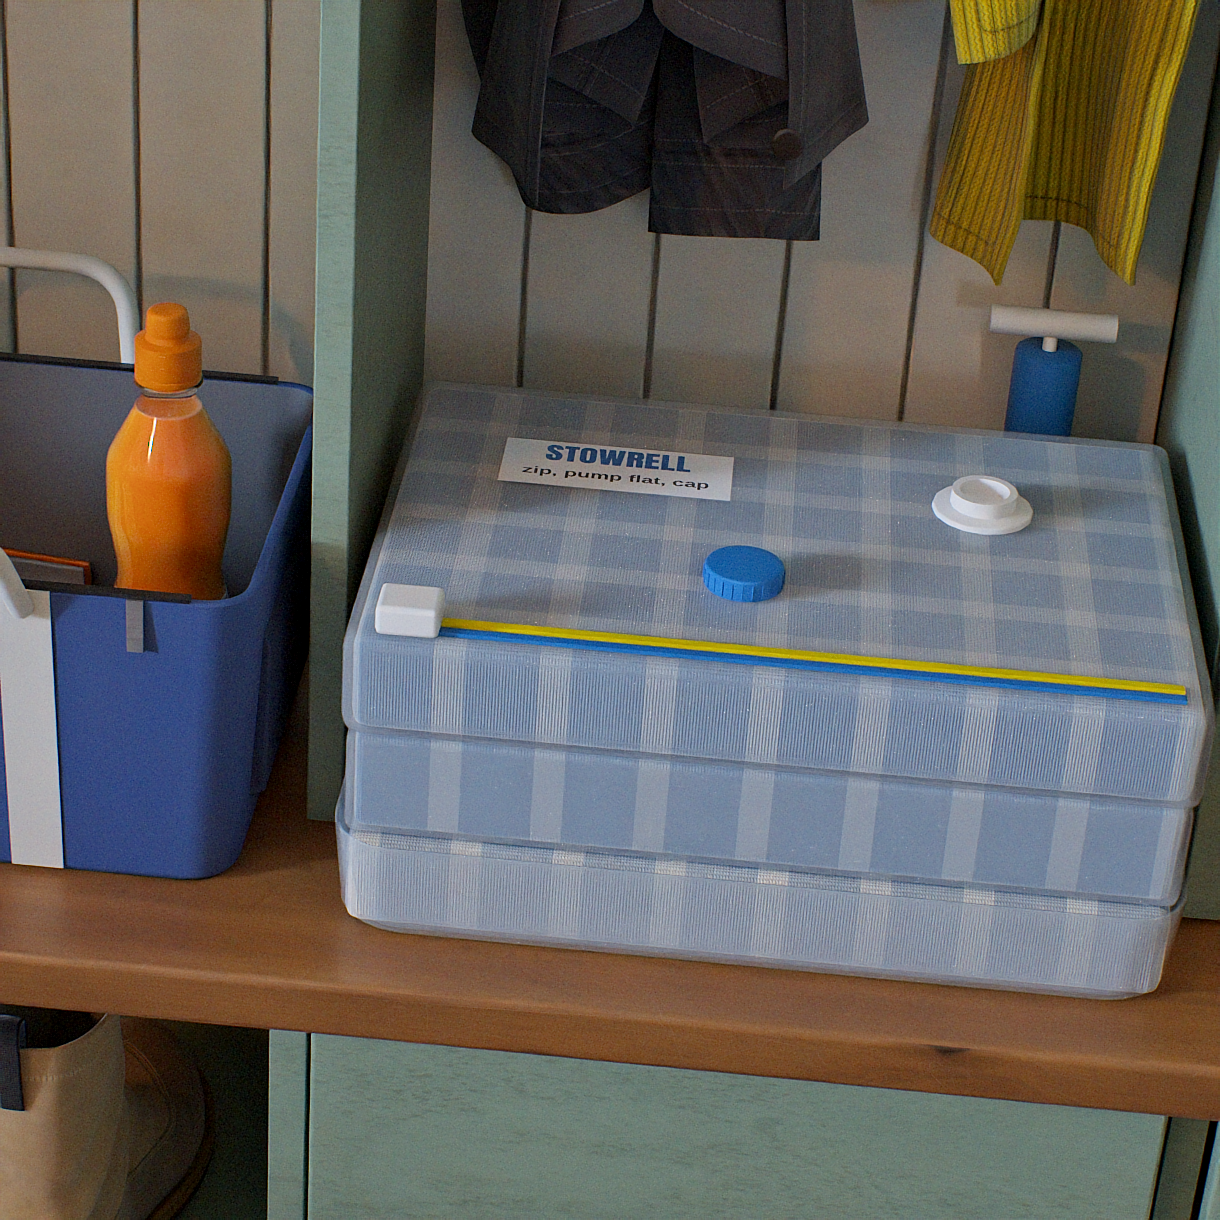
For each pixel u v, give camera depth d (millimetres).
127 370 1677
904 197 1743
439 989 1494
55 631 1477
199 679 1486
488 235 1774
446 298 1795
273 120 1749
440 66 1726
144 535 1610
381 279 1567
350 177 1436
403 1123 1548
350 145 1428
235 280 1800
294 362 1823
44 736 1511
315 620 1554
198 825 1536
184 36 1729
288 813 1618
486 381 1819
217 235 1787
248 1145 1939
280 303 1805
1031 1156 1528
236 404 1681
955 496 1585
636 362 1806
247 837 1597
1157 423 1809
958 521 1578
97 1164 1707
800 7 1517
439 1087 1535
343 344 1478
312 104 1743
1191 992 1530
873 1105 1520
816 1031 1485
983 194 1673
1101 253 1709
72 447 1699
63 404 1688
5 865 1561
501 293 1791
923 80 1709
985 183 1670
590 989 1501
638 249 1771
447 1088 1535
